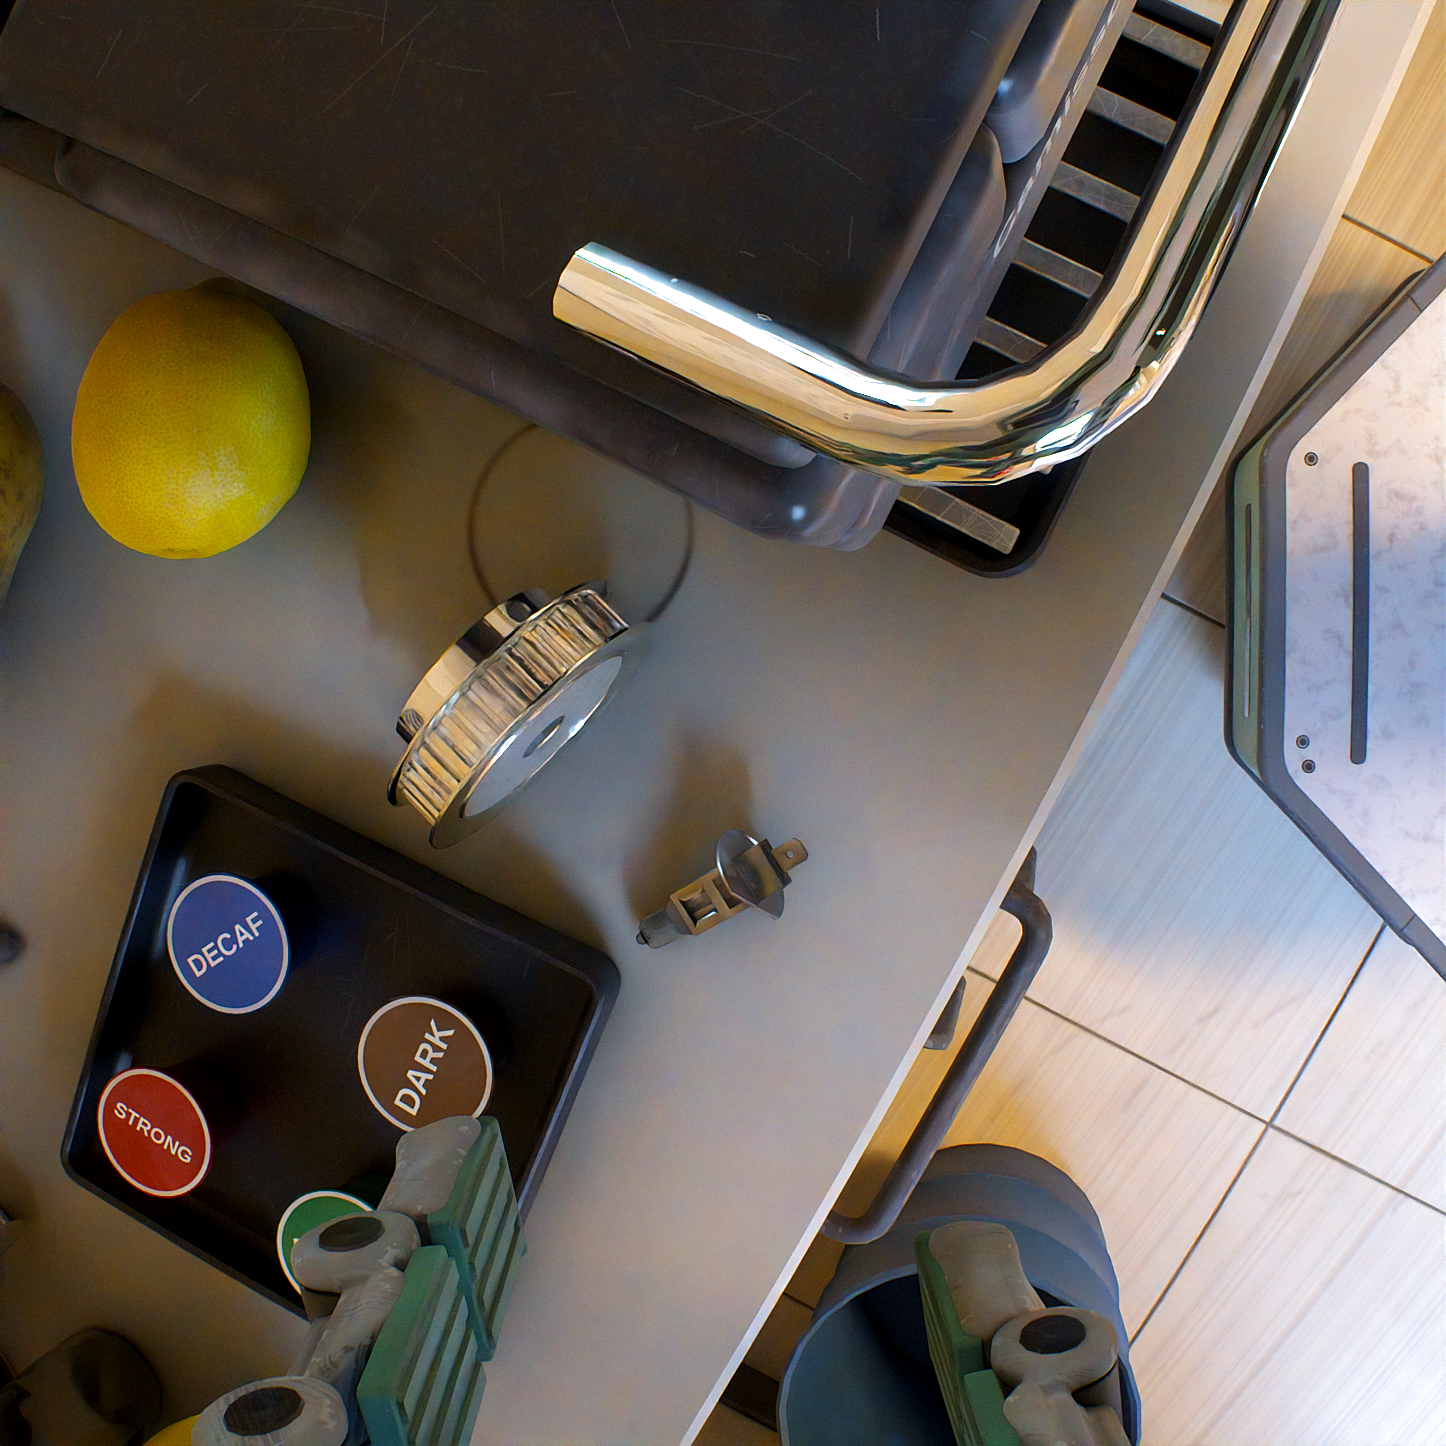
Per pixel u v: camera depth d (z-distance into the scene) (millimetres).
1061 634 363
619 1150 394
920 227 151
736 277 150
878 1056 378
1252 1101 1190
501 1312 179
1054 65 167
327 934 404
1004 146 179
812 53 147
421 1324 149
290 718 407
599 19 151
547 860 393
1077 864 1210
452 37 155
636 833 388
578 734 386
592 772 389
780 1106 384
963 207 164
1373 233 1132
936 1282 188
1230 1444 1206
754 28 148
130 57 163
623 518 384
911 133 145
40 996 431
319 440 400
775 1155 385
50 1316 439
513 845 395
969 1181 1144
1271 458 910
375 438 397
